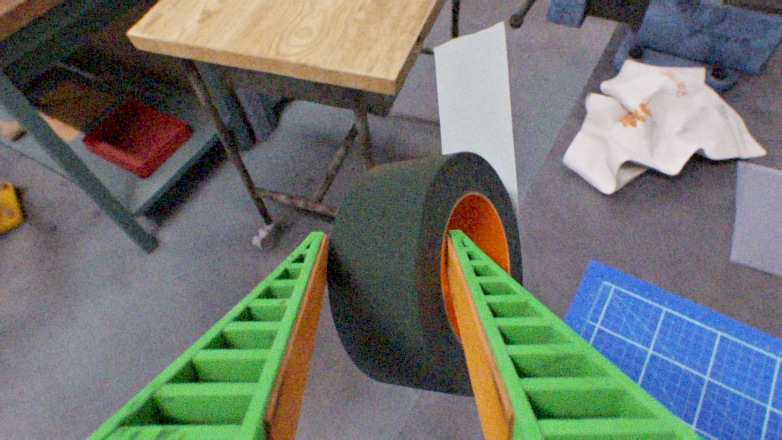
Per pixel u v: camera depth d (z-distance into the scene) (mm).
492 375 89
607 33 2139
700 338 458
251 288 1564
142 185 1617
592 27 2172
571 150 576
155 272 1631
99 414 1375
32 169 1965
